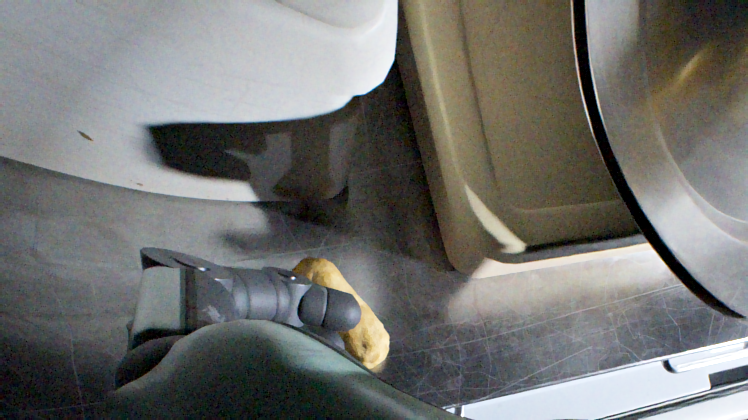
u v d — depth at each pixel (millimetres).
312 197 211
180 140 165
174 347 62
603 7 159
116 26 135
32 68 150
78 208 192
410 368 232
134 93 151
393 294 231
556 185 178
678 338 297
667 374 542
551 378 262
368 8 119
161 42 126
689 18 186
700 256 174
